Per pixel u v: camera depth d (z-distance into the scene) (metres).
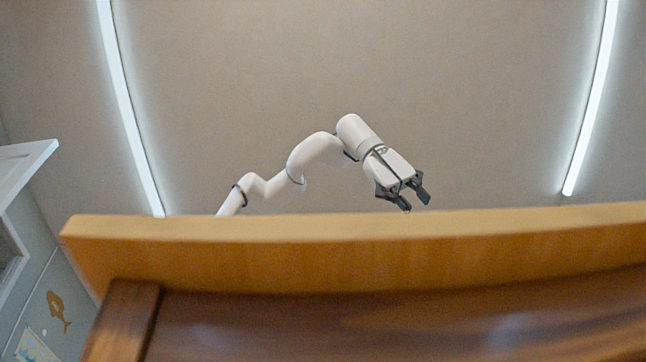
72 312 2.711
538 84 1.860
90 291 2.979
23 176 1.346
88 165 2.180
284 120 2.022
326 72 1.866
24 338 2.017
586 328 0.319
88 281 0.394
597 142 2.056
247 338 0.343
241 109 1.982
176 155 2.145
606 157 2.119
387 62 1.831
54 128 2.010
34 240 2.317
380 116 2.006
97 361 0.296
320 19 1.707
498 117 1.990
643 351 0.289
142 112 1.976
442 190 2.284
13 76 1.770
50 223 2.496
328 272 0.369
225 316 0.363
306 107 1.979
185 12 1.663
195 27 1.712
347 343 0.337
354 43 1.777
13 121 1.958
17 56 1.697
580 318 0.331
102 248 0.358
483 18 1.673
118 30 1.688
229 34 1.742
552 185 2.257
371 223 0.359
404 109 1.980
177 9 1.651
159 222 0.367
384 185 0.914
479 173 2.209
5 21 1.549
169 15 1.666
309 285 0.381
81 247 0.359
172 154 2.140
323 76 1.879
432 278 0.375
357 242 0.345
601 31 1.637
